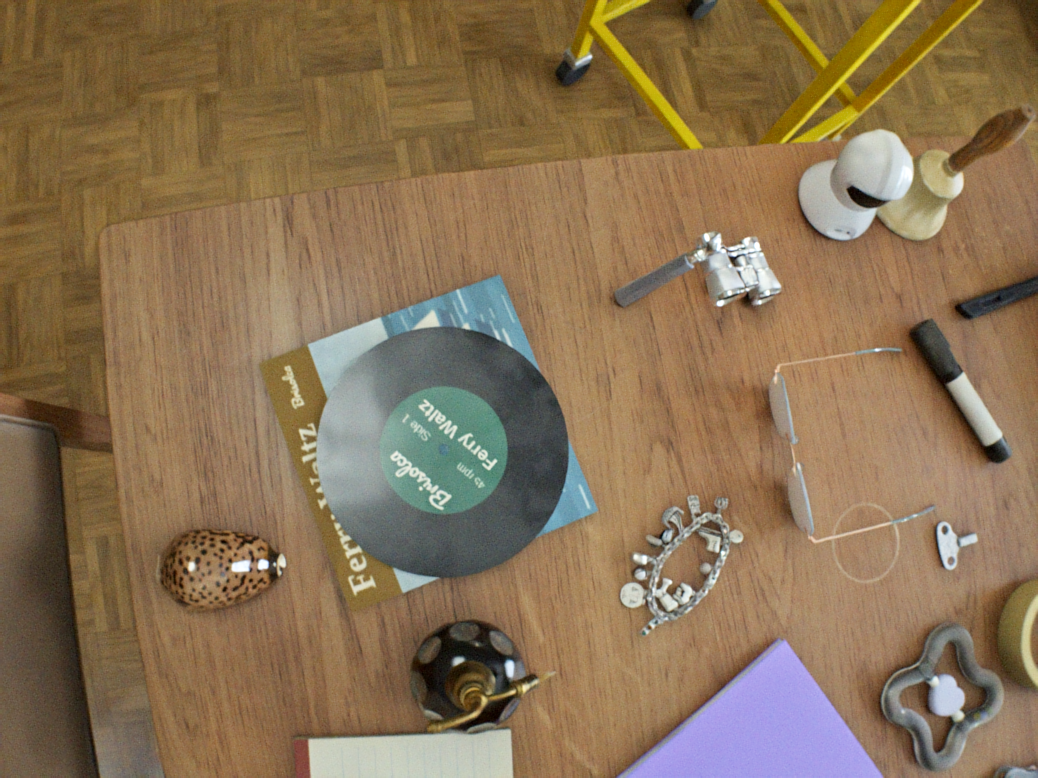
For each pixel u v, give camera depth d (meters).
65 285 1.220
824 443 0.562
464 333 0.527
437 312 0.529
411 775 0.472
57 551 0.509
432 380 0.518
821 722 0.513
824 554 0.546
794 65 1.510
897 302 0.593
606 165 0.576
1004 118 0.472
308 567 0.494
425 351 0.521
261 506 0.497
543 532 0.513
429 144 1.359
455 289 0.542
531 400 0.526
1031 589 0.548
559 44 1.436
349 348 0.516
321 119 1.339
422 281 0.540
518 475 0.515
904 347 0.587
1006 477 0.581
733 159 0.594
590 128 1.411
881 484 0.563
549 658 0.506
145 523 0.483
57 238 1.232
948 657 0.547
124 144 1.279
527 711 0.497
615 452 0.538
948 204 0.620
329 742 0.468
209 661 0.474
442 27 1.407
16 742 0.416
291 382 0.507
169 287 0.513
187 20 1.338
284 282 0.525
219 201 1.286
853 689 0.531
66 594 0.512
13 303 1.201
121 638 1.136
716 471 0.546
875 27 0.747
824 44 1.534
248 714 0.471
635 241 0.568
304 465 0.498
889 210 0.596
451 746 0.479
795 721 0.511
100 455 1.182
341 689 0.483
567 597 0.515
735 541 0.532
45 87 1.275
